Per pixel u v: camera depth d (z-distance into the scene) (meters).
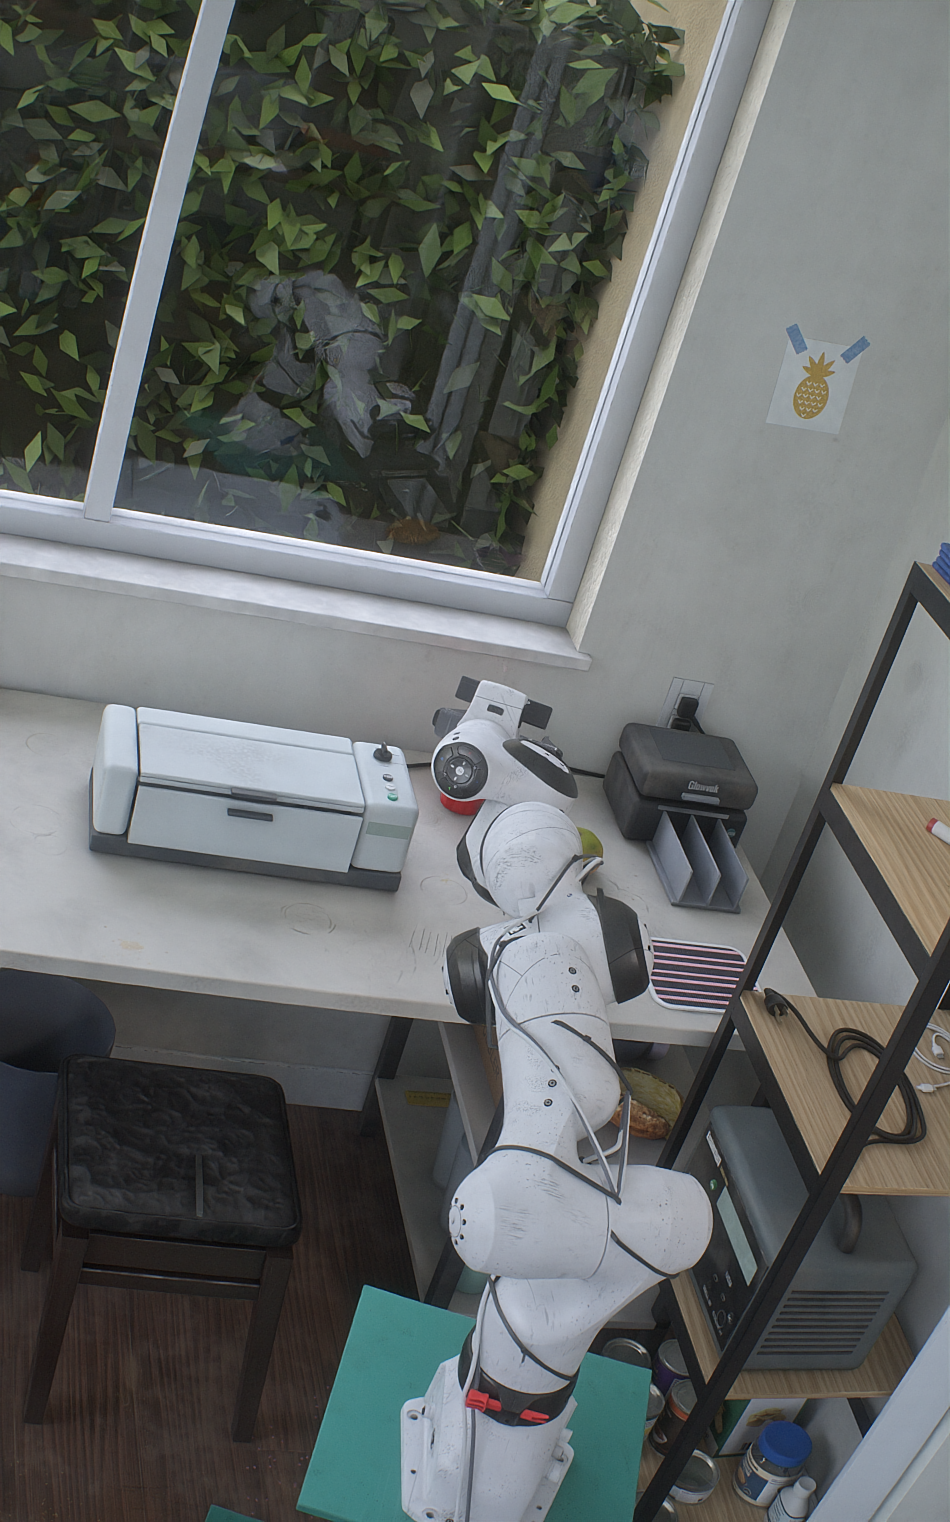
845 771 2.197
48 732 2.580
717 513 2.747
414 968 2.346
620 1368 1.973
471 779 2.206
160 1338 2.621
